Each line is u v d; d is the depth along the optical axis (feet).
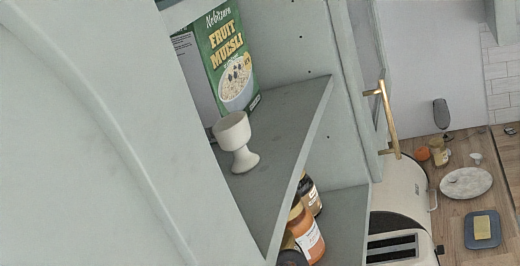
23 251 0.387
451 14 5.880
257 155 1.650
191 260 0.662
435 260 4.080
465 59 6.306
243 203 1.419
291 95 2.147
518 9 4.967
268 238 1.260
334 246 2.325
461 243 4.948
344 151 2.605
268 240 1.253
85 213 0.453
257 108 2.084
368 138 2.662
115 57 0.505
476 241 4.924
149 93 0.574
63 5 0.446
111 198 0.496
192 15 0.863
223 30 1.726
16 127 0.400
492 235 4.979
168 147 0.621
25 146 0.404
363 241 2.342
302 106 2.010
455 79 6.458
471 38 6.137
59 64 0.440
